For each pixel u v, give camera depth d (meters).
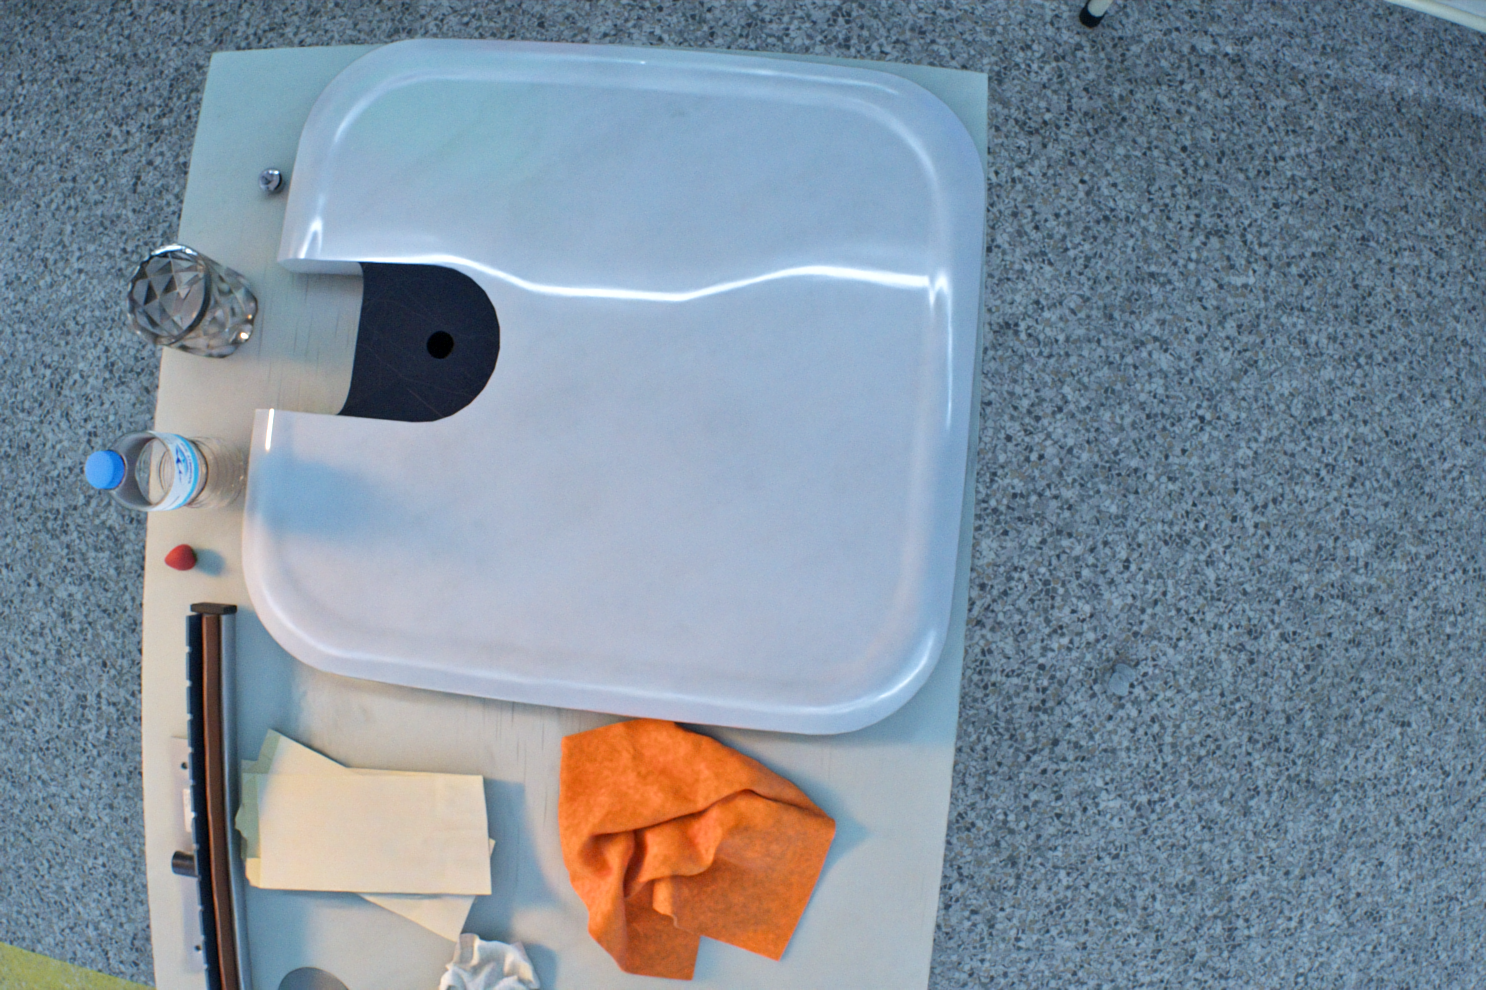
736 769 0.820
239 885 0.830
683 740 0.832
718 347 0.781
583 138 0.793
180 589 0.850
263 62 0.866
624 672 0.782
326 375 0.856
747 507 0.778
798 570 0.780
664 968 0.832
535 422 0.779
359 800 0.825
